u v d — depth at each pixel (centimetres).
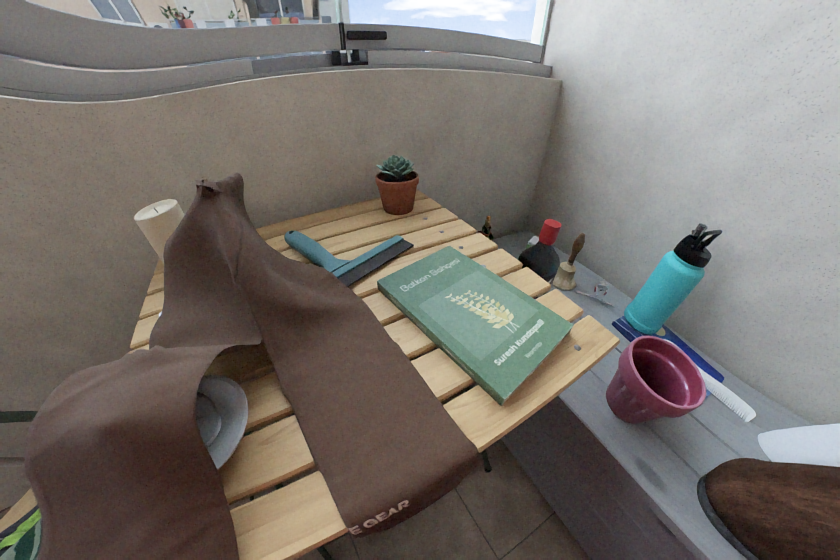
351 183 57.4
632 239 66.3
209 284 28.0
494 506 69.2
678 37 41.8
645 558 39.7
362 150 54.0
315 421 22.5
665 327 58.6
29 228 32.6
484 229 69.3
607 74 55.3
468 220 83.1
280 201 52.1
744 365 49.1
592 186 71.5
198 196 24.9
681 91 44.4
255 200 49.4
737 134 40.0
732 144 40.9
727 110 40.0
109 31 29.5
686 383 37.8
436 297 32.3
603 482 45.2
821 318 38.9
